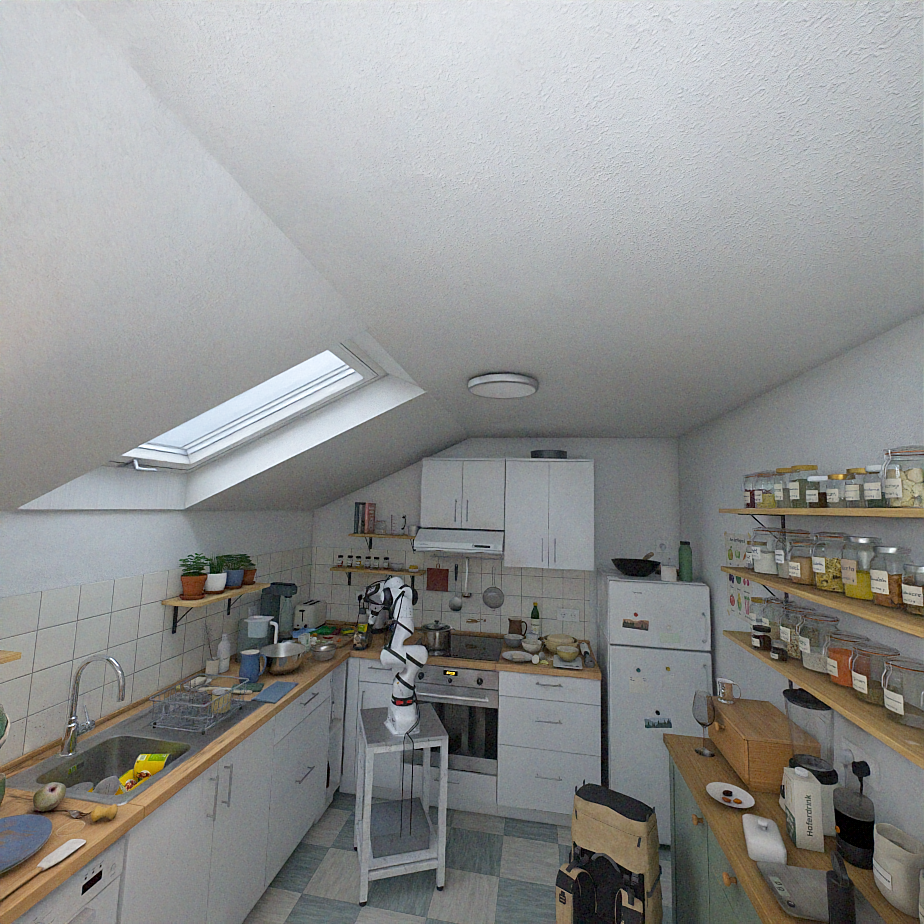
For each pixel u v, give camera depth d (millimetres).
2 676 1580
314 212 874
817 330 1357
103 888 1316
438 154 721
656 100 615
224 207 833
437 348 1606
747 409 2241
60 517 1774
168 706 2119
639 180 765
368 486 3736
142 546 2145
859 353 1464
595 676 2707
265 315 1169
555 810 2687
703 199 806
